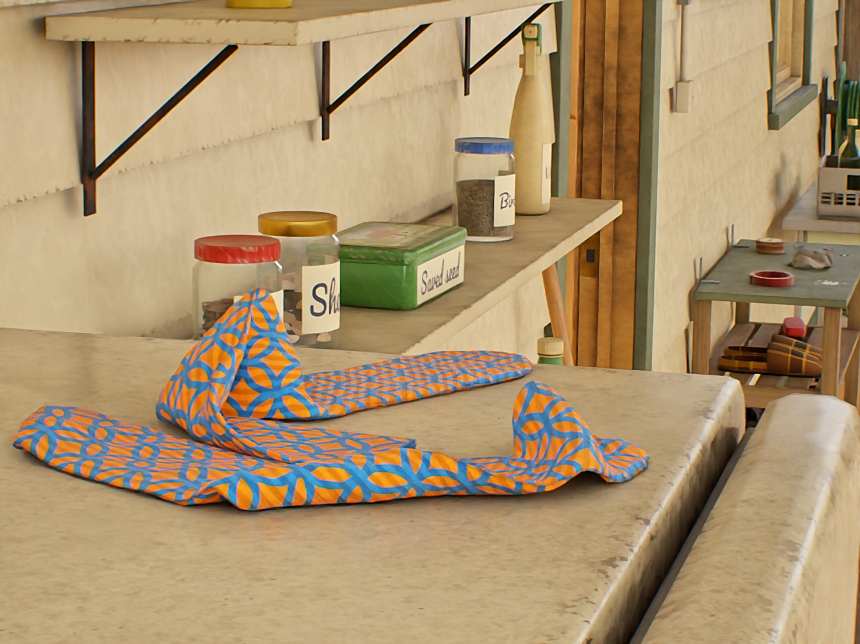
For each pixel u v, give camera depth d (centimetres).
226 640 76.6
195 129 203.3
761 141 666.9
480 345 321.6
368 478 93.2
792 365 545.1
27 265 171.5
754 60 645.9
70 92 176.8
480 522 92.0
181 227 203.0
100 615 79.0
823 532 97.0
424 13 198.2
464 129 305.4
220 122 209.7
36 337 130.2
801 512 96.5
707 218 559.3
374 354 126.6
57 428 101.9
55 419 102.9
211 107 207.5
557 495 96.4
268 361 109.8
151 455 100.4
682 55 489.2
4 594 81.2
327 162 245.7
